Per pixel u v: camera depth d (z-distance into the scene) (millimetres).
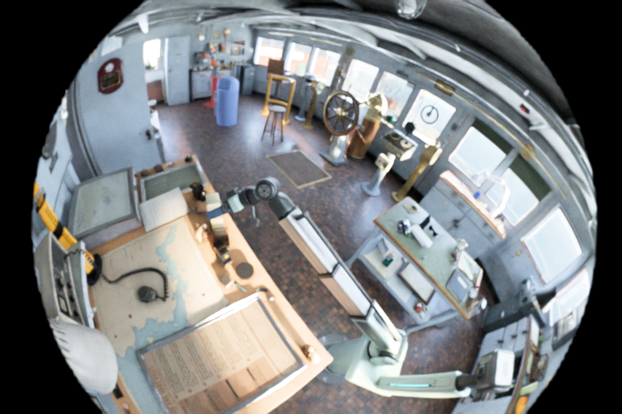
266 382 610
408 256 1488
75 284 337
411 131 2552
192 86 3974
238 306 770
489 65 546
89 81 619
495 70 552
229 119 3600
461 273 1492
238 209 575
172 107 3864
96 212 694
